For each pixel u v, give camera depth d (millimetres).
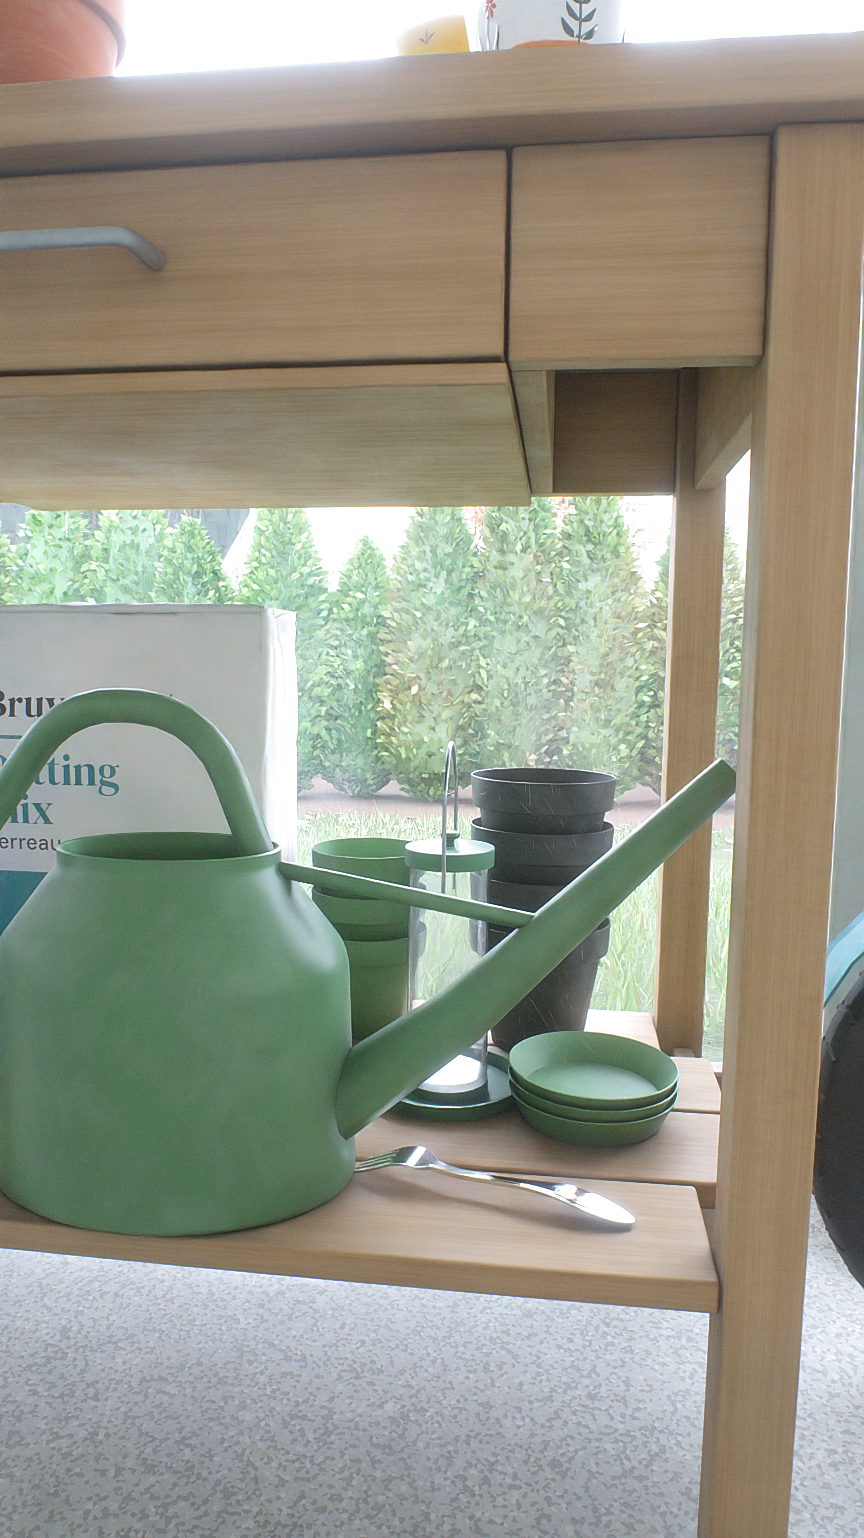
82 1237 609
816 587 511
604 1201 631
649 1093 768
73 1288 866
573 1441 701
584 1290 572
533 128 500
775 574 513
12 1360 774
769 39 468
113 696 644
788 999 536
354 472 783
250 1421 716
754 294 509
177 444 687
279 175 528
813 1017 535
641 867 610
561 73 482
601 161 511
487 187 516
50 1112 604
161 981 585
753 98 472
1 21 558
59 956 600
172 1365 772
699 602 919
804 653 515
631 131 501
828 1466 679
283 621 914
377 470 773
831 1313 844
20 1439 694
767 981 536
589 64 480
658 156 507
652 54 476
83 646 861
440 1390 750
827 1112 739
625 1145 725
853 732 996
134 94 508
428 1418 721
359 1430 709
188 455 723
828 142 487
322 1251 591
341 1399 739
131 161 537
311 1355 787
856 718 994
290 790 937
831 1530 627
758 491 521
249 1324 823
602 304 519
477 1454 688
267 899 624
